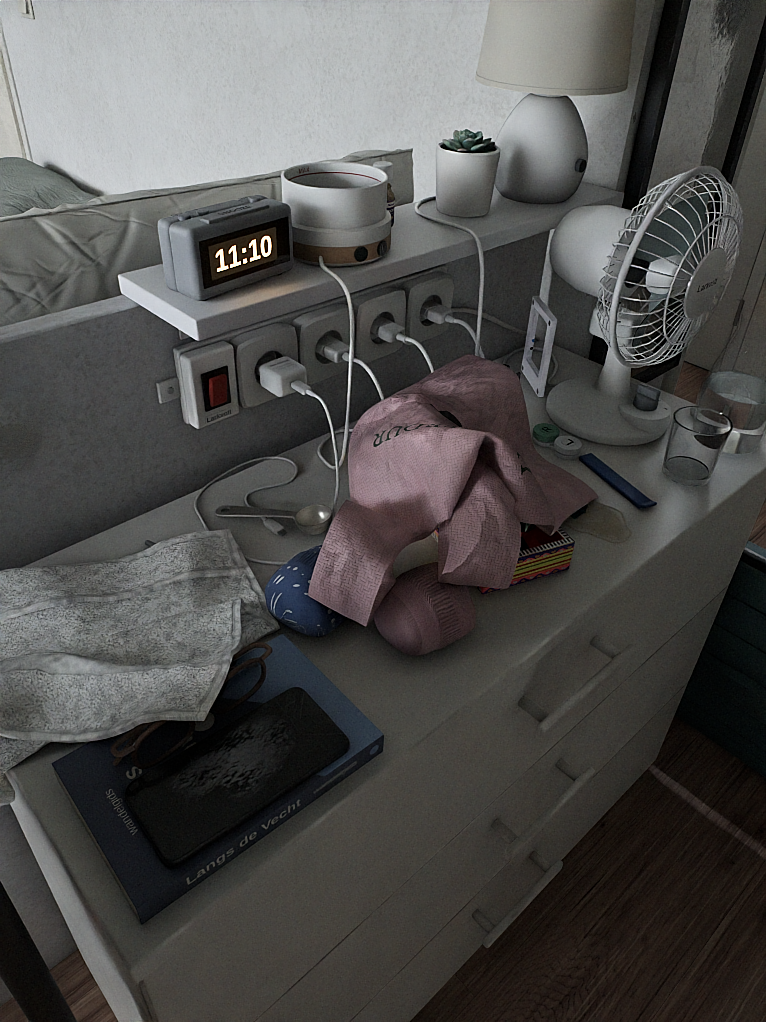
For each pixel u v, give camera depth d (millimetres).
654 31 950
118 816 525
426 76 1217
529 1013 1113
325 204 727
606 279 863
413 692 645
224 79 1603
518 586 752
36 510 761
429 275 968
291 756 556
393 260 785
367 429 765
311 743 566
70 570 726
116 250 778
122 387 762
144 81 1834
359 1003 845
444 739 653
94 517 812
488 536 624
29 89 2329
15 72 2356
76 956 1157
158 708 547
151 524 813
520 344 1213
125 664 630
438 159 885
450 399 831
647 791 1406
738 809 1382
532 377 1074
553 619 717
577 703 733
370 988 846
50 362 699
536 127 909
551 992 1135
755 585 1112
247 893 525
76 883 511
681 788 1413
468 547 623
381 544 634
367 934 754
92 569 733
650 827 1349
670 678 1149
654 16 937
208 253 661
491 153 868
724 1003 1130
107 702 588
